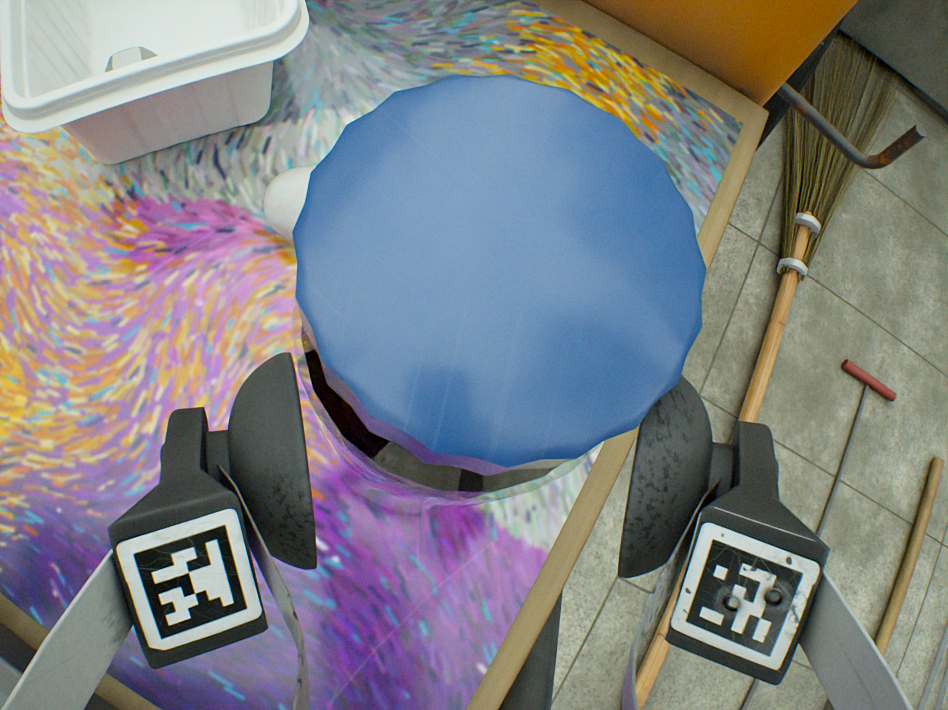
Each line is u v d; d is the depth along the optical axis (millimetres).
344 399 111
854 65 1276
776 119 676
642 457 108
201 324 263
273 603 240
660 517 108
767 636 88
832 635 80
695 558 95
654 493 107
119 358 254
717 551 92
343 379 97
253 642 235
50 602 224
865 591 977
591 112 113
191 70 212
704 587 94
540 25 326
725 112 331
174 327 260
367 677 238
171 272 266
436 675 242
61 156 270
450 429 96
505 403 98
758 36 302
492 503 263
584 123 112
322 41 305
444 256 102
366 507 255
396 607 247
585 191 109
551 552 262
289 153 287
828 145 1166
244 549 94
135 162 275
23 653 206
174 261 267
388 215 103
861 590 976
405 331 98
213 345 261
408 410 96
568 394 100
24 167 266
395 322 99
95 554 233
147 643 85
